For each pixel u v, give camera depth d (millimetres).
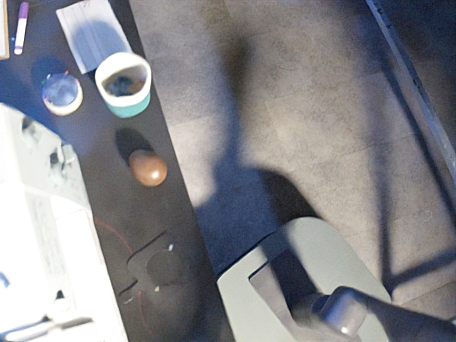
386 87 1796
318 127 1708
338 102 1750
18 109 835
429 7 1961
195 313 757
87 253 685
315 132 1700
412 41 1886
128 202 804
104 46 887
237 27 1809
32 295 475
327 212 1609
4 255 485
